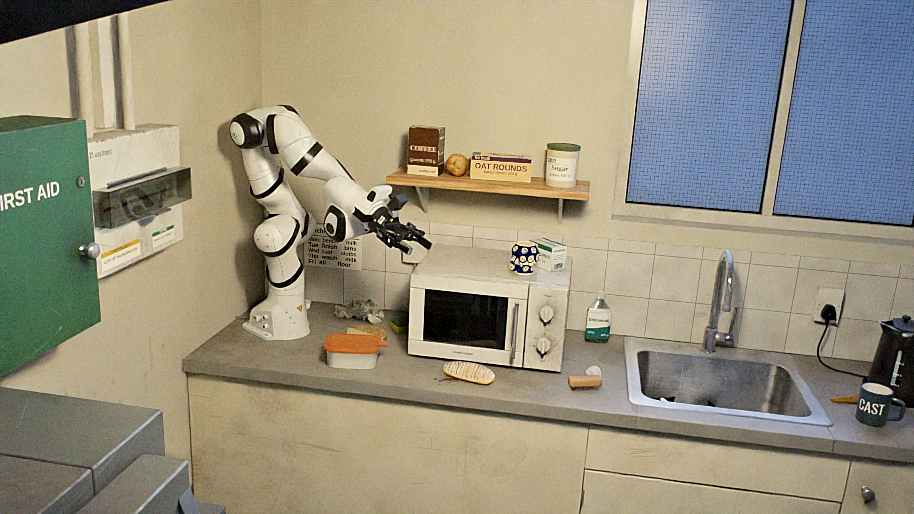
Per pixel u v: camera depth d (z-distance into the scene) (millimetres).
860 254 2423
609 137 2464
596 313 2502
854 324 2473
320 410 2243
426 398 2146
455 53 2479
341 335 2333
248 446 2319
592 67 2418
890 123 2408
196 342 2337
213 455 2350
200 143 2244
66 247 1480
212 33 2249
